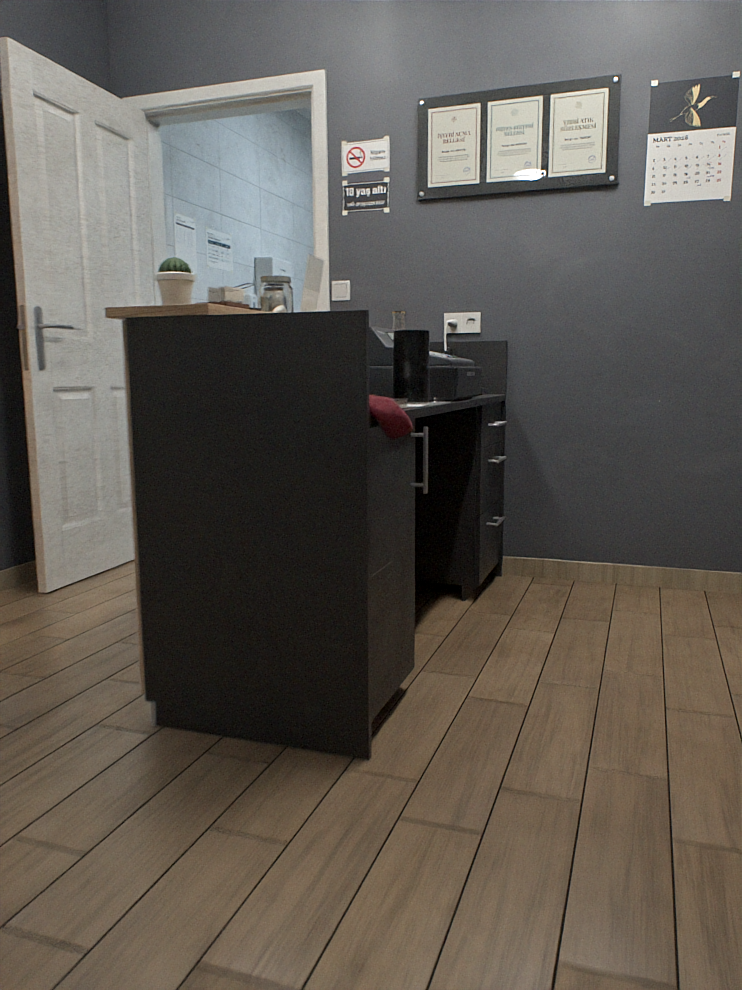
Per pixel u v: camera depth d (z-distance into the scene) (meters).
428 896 1.290
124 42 3.564
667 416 3.037
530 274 3.128
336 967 1.137
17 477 3.189
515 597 3.001
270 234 5.185
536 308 3.140
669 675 2.222
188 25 3.450
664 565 3.122
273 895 1.295
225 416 1.735
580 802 1.572
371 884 1.321
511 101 3.039
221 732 1.862
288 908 1.263
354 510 1.666
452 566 2.952
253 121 4.899
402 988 1.098
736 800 1.573
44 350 2.997
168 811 1.545
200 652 1.849
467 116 3.101
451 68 3.112
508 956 1.156
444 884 1.320
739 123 2.814
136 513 1.851
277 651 1.779
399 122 3.210
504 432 3.214
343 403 1.638
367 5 3.184
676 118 2.877
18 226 2.864
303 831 1.475
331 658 1.736
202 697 1.866
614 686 2.147
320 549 1.706
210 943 1.187
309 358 1.649
